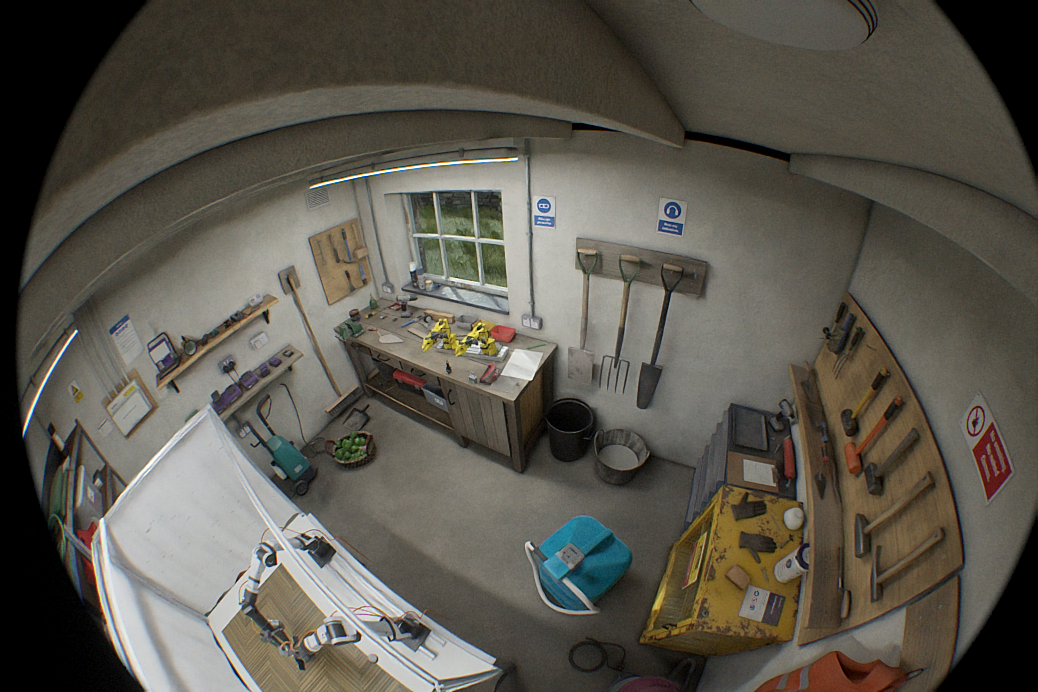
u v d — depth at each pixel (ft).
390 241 8.507
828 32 0.167
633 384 7.397
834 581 1.859
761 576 3.016
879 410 2.441
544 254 6.613
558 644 4.540
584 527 5.108
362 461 7.942
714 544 3.596
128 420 2.671
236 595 2.499
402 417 9.689
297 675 1.833
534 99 0.453
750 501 4.022
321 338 8.476
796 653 1.793
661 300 5.982
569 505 7.312
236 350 5.874
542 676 3.949
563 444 7.840
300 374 7.977
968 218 0.393
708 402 6.674
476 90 0.334
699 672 3.566
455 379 6.790
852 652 0.964
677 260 5.304
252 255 5.754
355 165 4.170
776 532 3.513
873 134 0.738
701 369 6.341
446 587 5.531
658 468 8.044
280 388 7.369
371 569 5.637
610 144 4.784
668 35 0.619
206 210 1.904
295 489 6.686
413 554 6.112
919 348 1.880
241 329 5.925
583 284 6.264
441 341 7.949
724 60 0.714
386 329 8.491
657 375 6.559
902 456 1.749
